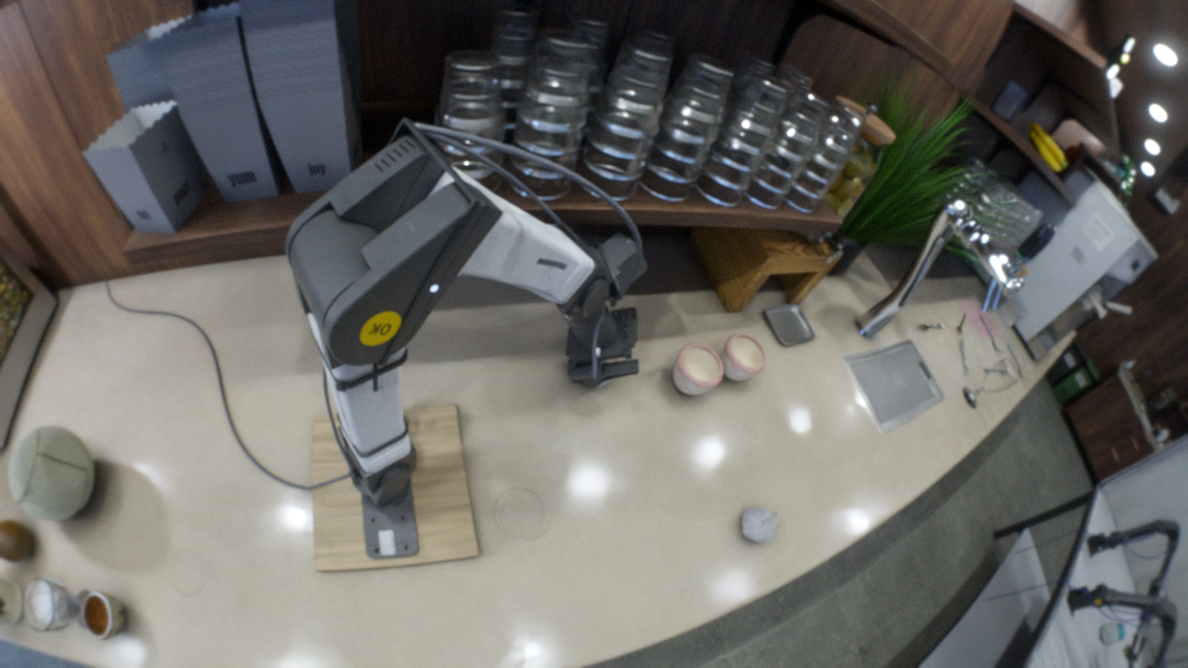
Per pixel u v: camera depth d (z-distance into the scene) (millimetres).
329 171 357
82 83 245
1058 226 958
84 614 184
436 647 380
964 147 882
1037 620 983
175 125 253
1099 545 664
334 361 214
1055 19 463
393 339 224
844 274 1036
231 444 451
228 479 421
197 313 550
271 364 543
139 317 502
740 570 512
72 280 458
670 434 631
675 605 469
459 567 450
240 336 553
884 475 656
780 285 926
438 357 626
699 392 641
